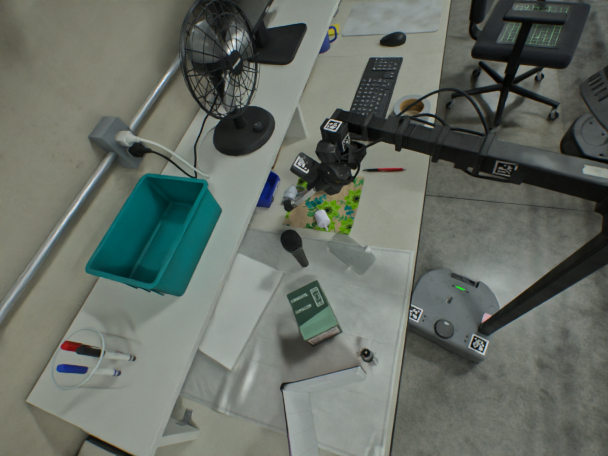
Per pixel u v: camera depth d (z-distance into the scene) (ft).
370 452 2.096
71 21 2.105
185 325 2.169
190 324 2.164
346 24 4.649
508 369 4.163
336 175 2.272
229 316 2.727
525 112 6.142
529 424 3.844
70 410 2.050
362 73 4.041
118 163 2.579
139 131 2.728
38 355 2.207
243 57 2.442
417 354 4.484
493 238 5.063
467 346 3.938
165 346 2.125
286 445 2.223
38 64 1.964
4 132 1.853
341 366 2.394
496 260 4.884
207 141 3.083
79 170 2.293
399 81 3.816
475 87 6.748
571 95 6.102
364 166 3.294
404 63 3.959
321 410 2.279
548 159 1.672
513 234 5.025
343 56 4.309
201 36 2.056
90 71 2.268
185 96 3.183
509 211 5.227
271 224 3.189
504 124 6.110
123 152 2.443
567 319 4.296
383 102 3.606
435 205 5.577
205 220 2.376
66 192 2.230
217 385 2.525
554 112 5.777
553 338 4.224
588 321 4.232
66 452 2.510
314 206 3.175
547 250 4.793
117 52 2.439
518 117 6.119
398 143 2.039
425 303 4.300
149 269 2.455
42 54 1.977
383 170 3.189
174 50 2.966
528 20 4.192
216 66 2.327
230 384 2.503
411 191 3.021
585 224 4.859
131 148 2.469
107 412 1.991
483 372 4.207
